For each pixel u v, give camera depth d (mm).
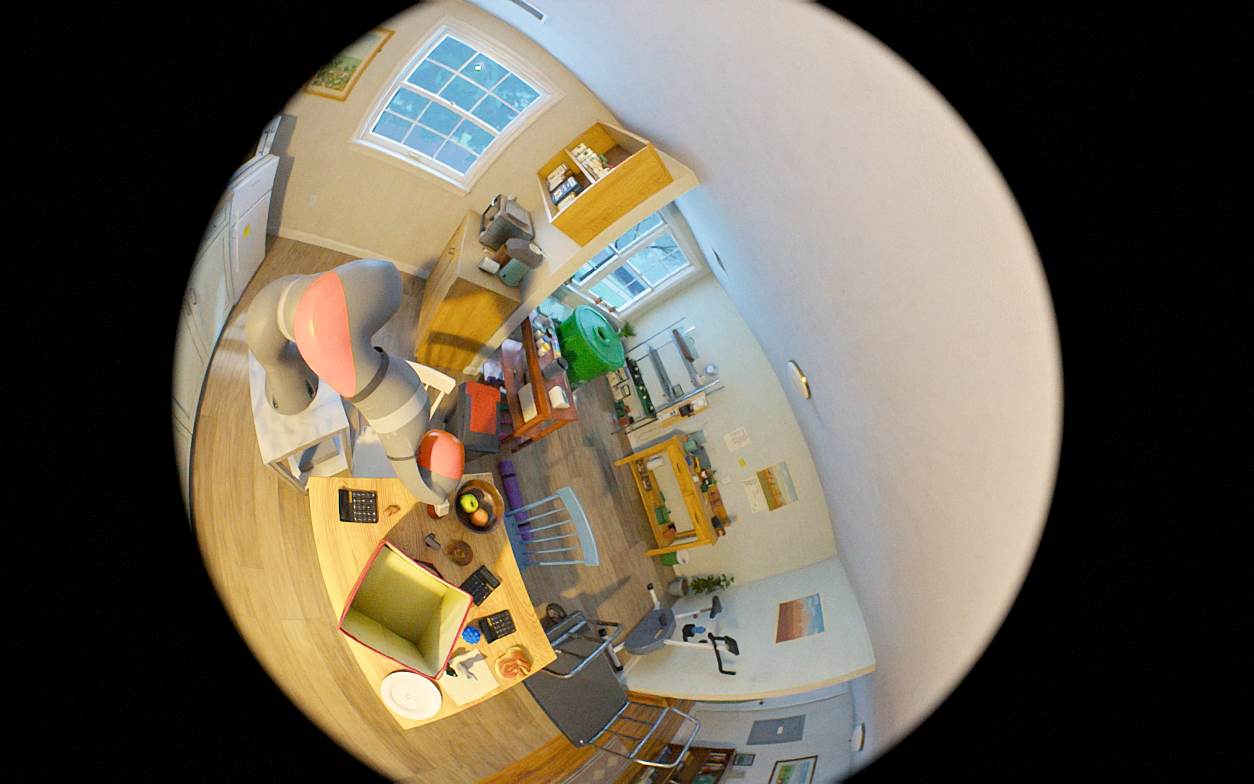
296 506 468
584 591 1756
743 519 2572
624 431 3555
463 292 1183
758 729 742
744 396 2764
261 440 208
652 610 2205
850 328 510
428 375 776
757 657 1071
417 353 1429
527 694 829
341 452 765
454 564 642
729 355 2909
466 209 1401
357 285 197
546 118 947
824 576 1621
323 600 348
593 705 853
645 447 3415
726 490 2746
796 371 1358
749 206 672
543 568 1608
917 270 166
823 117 121
